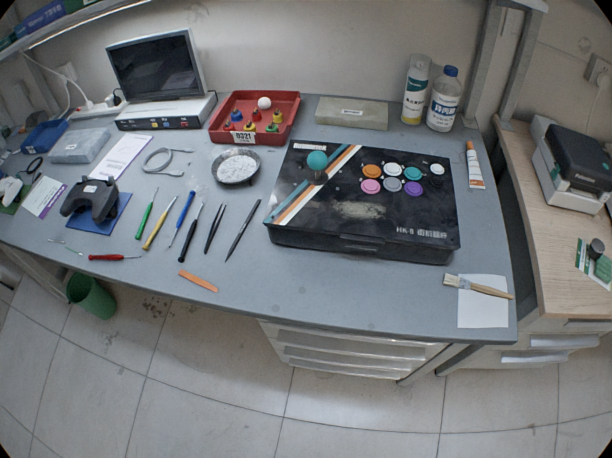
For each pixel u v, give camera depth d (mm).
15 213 692
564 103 654
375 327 481
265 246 578
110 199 610
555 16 468
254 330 1278
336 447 989
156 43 658
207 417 1070
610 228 520
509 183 791
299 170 585
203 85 769
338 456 968
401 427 1011
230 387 1142
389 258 549
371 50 724
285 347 780
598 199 503
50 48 775
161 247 589
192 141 768
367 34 689
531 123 703
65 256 590
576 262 483
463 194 622
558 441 831
